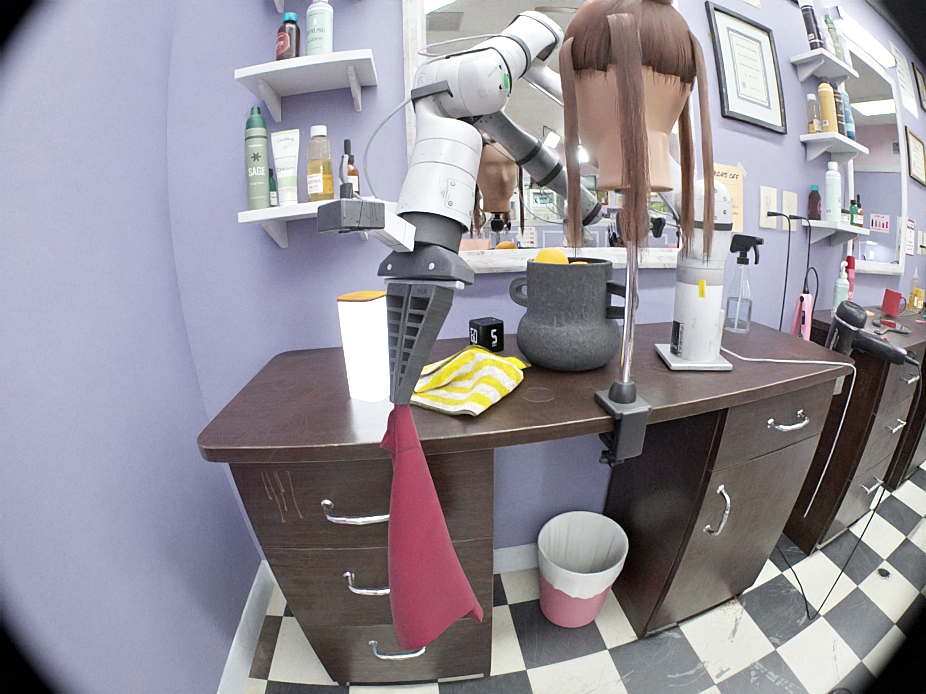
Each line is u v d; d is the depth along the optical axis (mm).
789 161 873
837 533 851
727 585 764
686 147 420
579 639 846
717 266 576
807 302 754
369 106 739
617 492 1000
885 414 710
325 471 510
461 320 895
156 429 656
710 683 604
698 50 306
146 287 658
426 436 478
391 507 390
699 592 743
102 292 518
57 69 304
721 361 618
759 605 784
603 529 971
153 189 662
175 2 570
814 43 652
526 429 487
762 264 955
